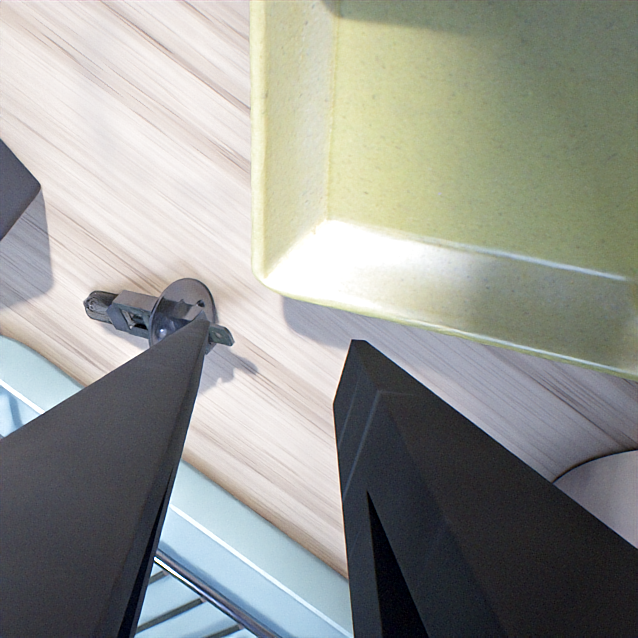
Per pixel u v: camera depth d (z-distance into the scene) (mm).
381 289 229
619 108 188
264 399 299
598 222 206
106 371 324
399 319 227
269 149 213
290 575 328
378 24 198
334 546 335
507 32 188
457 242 225
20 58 251
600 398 244
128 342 309
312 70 206
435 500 83
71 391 326
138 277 287
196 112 238
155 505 90
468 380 259
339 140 220
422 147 212
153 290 288
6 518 75
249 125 234
